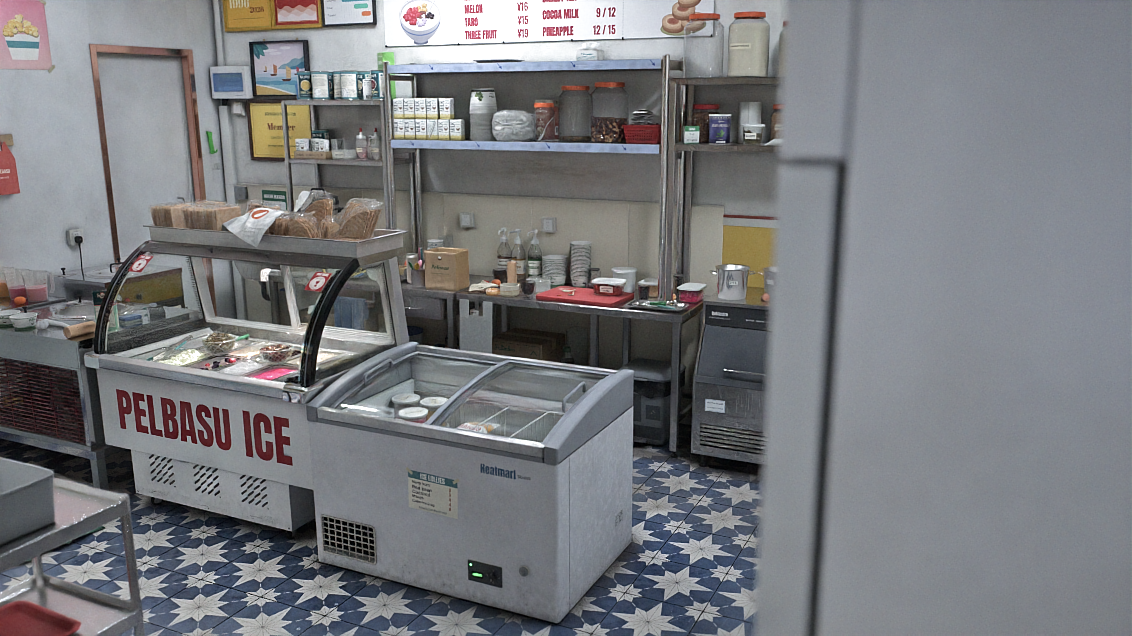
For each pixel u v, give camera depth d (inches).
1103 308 26.97
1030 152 26.94
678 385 183.37
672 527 156.57
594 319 187.90
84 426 162.88
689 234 194.88
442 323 228.68
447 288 202.87
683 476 177.63
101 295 165.83
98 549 149.73
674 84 178.45
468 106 213.21
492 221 216.52
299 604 133.16
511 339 206.99
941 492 30.07
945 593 30.70
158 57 229.45
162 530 156.20
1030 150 26.93
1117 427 27.46
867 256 29.53
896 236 29.02
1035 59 26.40
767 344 174.23
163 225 167.72
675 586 137.67
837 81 28.82
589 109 200.55
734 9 182.97
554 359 208.43
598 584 138.32
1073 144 26.43
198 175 240.68
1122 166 26.03
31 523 88.16
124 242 225.79
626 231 202.44
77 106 208.14
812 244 30.28
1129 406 27.21
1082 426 27.86
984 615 30.30
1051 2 25.94
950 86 27.49
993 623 30.23
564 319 213.65
